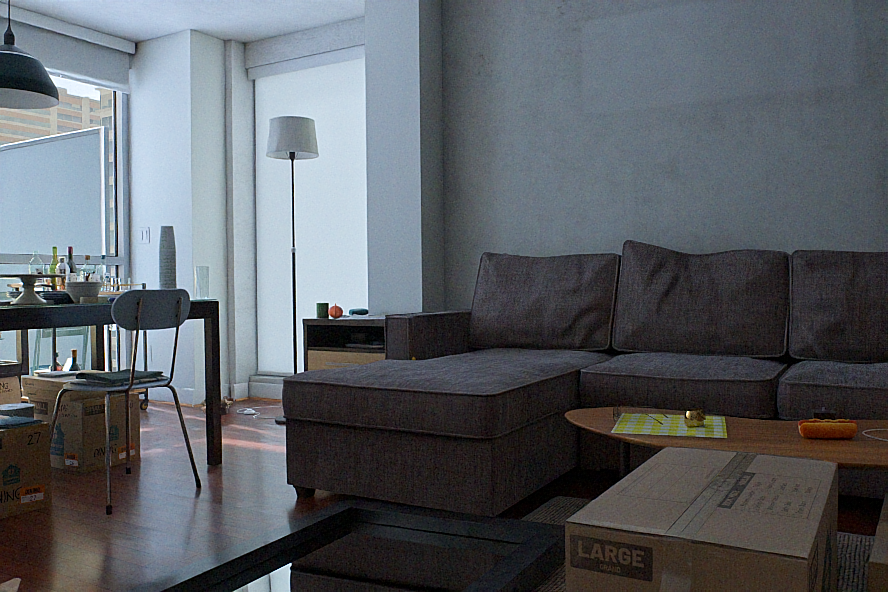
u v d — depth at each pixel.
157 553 2.370
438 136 4.399
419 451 2.679
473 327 3.984
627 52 3.887
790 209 3.521
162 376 3.101
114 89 5.342
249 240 5.595
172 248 3.411
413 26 4.231
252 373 5.622
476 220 4.344
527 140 4.175
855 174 3.381
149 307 2.889
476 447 2.565
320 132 5.301
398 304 4.322
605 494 1.511
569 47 4.042
